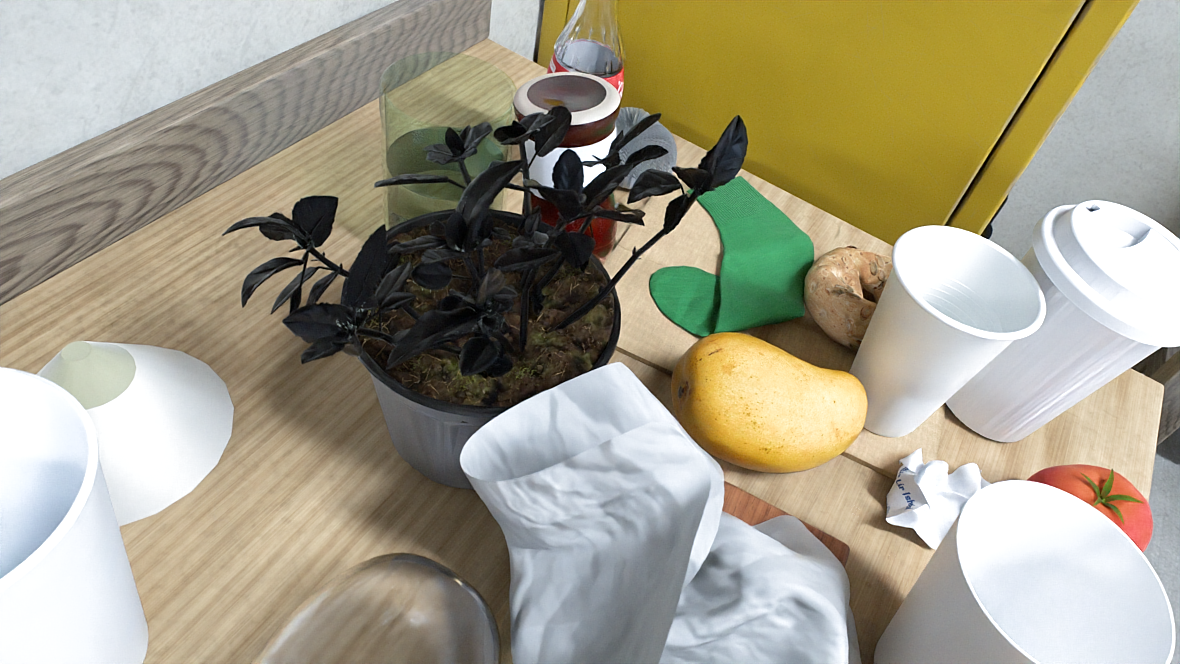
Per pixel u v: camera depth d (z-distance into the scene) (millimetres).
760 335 524
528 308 389
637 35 767
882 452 477
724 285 539
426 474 411
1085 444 516
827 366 516
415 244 303
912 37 634
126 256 483
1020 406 472
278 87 535
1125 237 447
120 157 460
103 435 367
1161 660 297
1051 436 516
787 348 521
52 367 362
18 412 278
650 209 591
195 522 383
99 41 440
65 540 239
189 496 391
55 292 457
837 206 755
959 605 309
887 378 449
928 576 339
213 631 352
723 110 762
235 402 429
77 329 443
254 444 415
